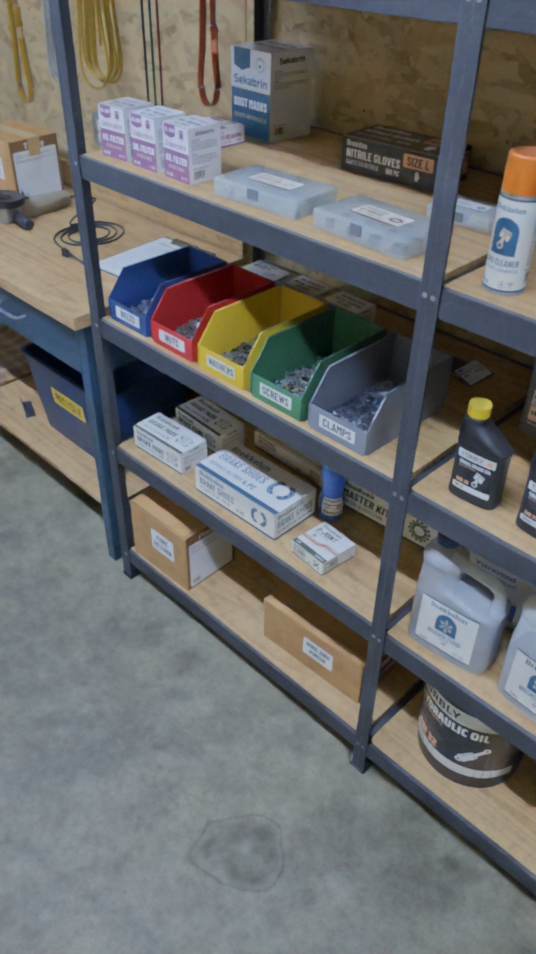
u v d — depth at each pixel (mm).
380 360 1690
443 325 1990
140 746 2055
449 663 1633
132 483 2625
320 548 1850
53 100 2795
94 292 1942
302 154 1779
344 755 2043
